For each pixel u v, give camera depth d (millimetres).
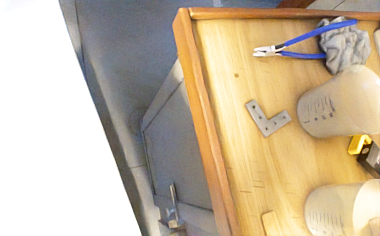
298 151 415
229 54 417
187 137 598
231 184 369
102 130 300
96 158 291
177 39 417
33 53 296
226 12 414
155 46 1411
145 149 1152
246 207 368
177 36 415
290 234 379
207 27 415
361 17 524
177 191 757
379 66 525
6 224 252
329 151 434
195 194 606
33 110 283
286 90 435
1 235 248
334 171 428
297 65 454
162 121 801
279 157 402
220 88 398
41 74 293
